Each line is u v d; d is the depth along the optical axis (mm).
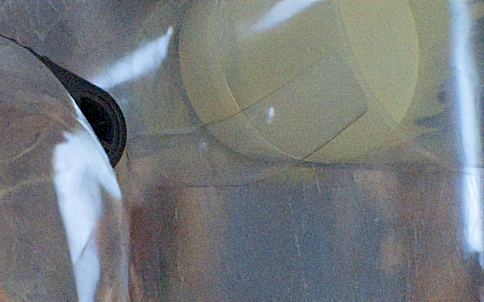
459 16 356
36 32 370
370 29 373
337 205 419
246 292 400
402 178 433
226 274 397
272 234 406
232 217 399
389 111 375
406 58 379
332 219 418
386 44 376
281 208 408
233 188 400
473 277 448
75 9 376
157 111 388
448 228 443
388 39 376
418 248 436
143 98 386
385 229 429
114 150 361
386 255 428
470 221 448
